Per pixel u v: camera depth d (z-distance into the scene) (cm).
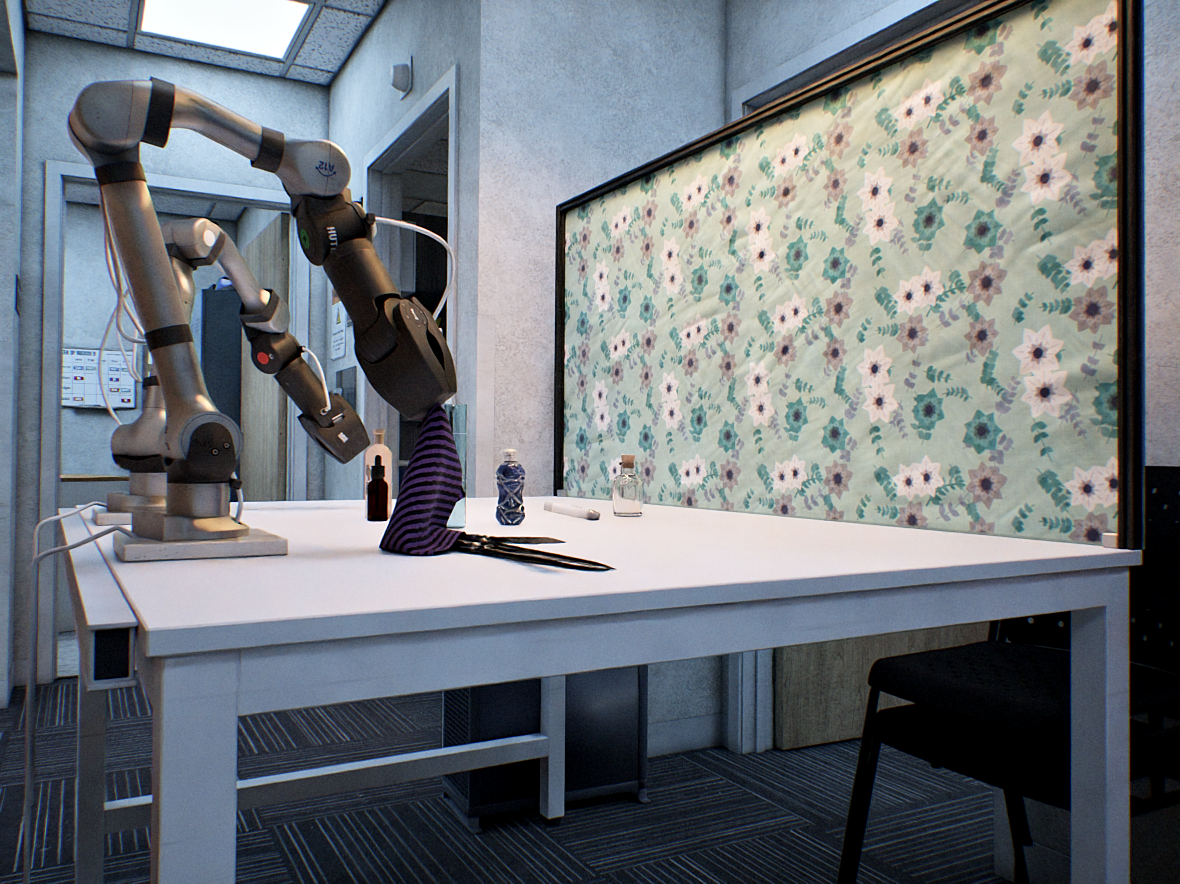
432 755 219.8
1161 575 169.3
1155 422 181.4
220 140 105.1
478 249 264.4
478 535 107.2
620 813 243.6
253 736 306.7
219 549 97.5
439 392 106.5
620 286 219.1
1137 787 183.4
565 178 277.5
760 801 252.8
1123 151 115.3
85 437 637.8
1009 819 198.6
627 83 288.0
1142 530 114.4
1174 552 167.5
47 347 375.1
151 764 278.7
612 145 285.2
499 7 268.0
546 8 275.1
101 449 642.3
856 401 154.9
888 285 149.4
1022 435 128.6
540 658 74.0
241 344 529.8
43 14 362.3
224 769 62.2
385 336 106.9
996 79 133.0
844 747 300.1
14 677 369.2
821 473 161.6
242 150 106.3
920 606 95.9
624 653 78.0
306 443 422.8
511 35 269.7
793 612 87.3
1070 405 122.6
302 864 212.1
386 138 342.9
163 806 60.3
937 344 141.1
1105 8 119.4
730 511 182.9
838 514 158.0
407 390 107.3
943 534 134.4
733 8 302.2
